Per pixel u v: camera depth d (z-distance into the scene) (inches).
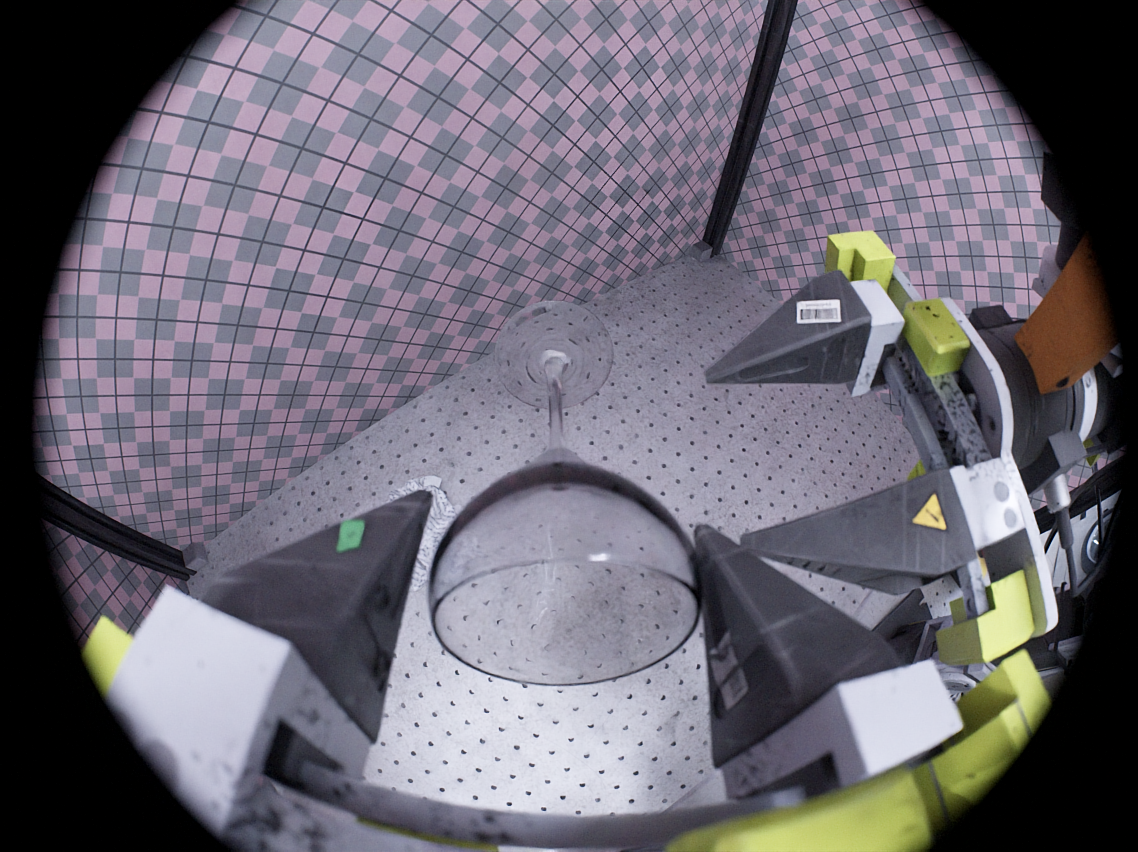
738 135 19.14
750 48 13.95
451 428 19.86
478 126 11.43
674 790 12.22
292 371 13.82
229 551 15.60
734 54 13.96
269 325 11.66
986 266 12.11
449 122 10.65
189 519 13.69
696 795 11.66
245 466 14.89
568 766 12.77
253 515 16.76
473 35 8.35
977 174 9.92
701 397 21.50
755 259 25.43
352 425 18.63
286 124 7.18
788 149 18.14
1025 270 10.13
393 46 7.29
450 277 16.29
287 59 5.62
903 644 12.69
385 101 8.68
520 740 13.24
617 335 23.22
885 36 8.86
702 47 12.87
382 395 18.71
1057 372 2.40
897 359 4.61
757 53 14.25
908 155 12.56
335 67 6.78
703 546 3.74
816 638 2.29
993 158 8.64
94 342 6.09
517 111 11.77
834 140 15.47
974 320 4.15
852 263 5.23
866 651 2.10
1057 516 2.80
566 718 13.83
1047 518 12.26
